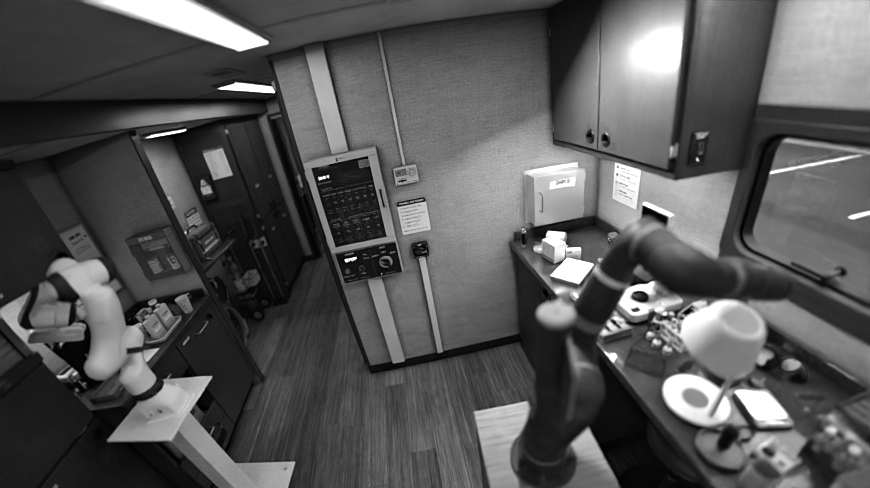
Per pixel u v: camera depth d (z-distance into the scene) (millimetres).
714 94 867
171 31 794
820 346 835
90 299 926
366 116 1606
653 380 972
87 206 1694
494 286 2190
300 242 4355
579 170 1760
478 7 1287
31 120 971
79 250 1661
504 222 1979
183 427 1275
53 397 1068
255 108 3175
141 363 1138
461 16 1413
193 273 1989
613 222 1853
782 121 830
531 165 1831
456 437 1844
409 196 1832
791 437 710
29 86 832
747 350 655
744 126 926
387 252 1903
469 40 1493
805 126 771
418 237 1955
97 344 984
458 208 1901
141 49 856
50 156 1536
